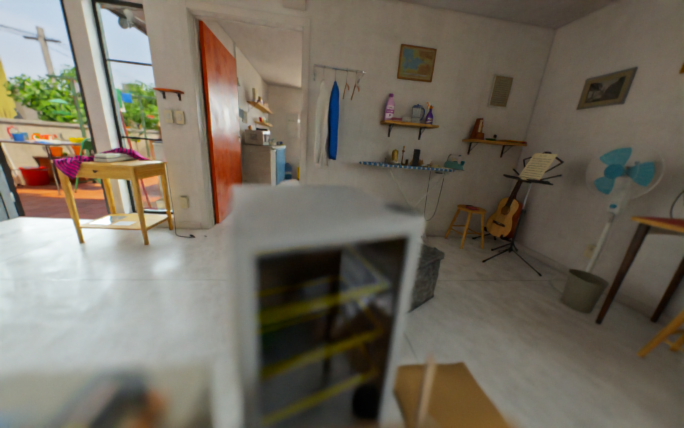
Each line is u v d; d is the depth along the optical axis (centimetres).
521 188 270.0
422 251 158.9
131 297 141.0
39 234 209.2
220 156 266.7
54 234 211.6
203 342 114.7
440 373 108.2
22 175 355.4
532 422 91.8
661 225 124.4
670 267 156.1
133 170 186.9
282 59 392.3
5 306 126.3
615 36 189.7
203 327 123.6
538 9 208.8
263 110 505.9
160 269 172.0
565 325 148.9
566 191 221.9
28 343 106.5
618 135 185.5
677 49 156.7
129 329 118.5
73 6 187.1
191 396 35.1
